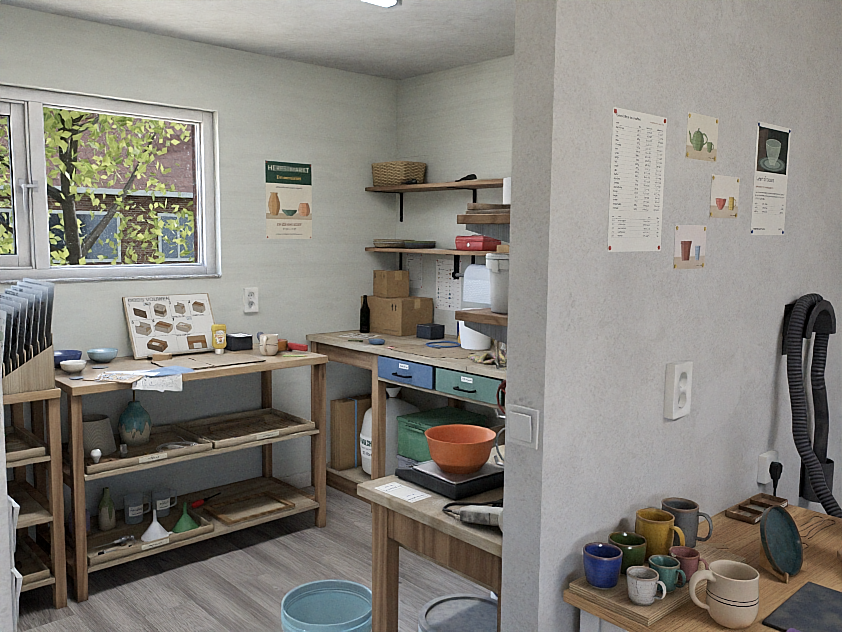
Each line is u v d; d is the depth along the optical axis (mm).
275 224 4111
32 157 3327
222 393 3987
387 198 4624
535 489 1503
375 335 4296
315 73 4199
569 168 1459
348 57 4007
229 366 3373
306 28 3451
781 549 1633
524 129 1464
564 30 1411
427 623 2086
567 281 1487
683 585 1472
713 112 1814
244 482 4064
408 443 3870
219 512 3569
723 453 2013
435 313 4470
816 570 1648
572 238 1486
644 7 1580
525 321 1494
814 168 2246
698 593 1525
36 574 2904
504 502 1568
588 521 1611
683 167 1744
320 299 4356
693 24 1716
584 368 1552
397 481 2075
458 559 1815
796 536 1676
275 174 4084
